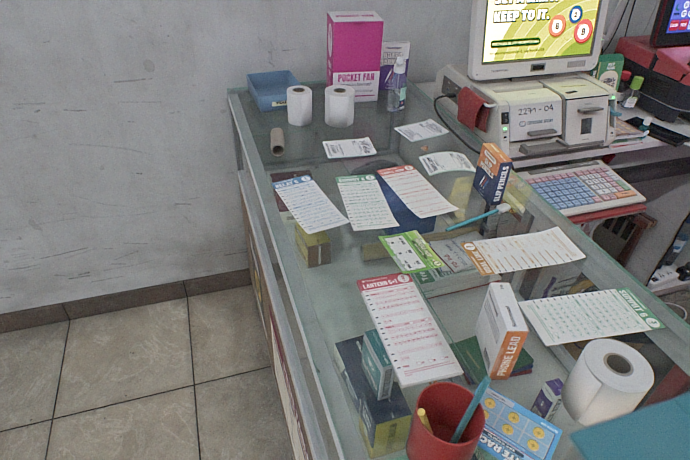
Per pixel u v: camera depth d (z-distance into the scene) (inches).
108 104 49.68
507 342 21.42
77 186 54.06
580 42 45.23
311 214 33.61
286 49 51.88
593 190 43.08
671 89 50.26
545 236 32.39
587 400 20.60
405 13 53.52
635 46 53.89
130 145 53.05
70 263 59.91
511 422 21.50
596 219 41.38
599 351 20.99
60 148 50.91
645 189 64.44
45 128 49.21
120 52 47.04
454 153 40.84
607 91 44.14
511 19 42.12
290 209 34.03
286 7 49.24
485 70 43.23
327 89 44.10
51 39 44.57
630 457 8.97
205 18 47.52
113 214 57.59
